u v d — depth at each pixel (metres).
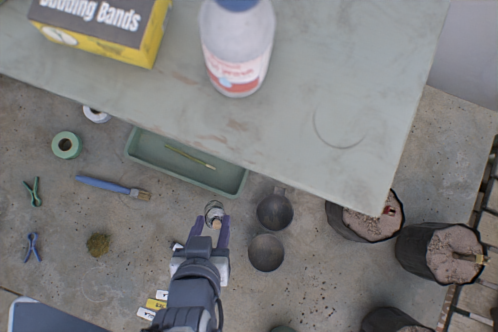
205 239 0.567
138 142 0.888
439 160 0.909
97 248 0.841
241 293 0.860
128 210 0.876
